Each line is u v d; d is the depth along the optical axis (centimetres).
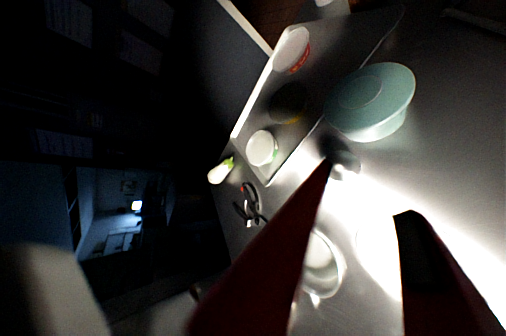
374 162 23.3
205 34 123.8
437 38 20.1
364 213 23.2
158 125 149.8
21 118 110.4
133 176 558.7
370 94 17.4
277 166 39.2
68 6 87.2
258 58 156.2
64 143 132.4
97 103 117.0
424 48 21.0
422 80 20.6
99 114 122.3
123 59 111.7
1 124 108.1
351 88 19.2
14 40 87.4
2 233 167.3
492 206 15.1
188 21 114.1
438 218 17.6
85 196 426.3
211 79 150.0
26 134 117.6
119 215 625.9
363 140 24.0
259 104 50.7
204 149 209.4
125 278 239.6
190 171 227.3
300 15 42.3
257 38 141.9
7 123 109.1
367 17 26.3
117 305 105.1
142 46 111.3
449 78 18.7
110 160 161.4
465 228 16.1
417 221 5.2
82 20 92.6
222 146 220.8
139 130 144.9
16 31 85.8
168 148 182.8
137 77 123.6
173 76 134.1
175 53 123.7
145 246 365.7
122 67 115.5
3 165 151.2
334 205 26.9
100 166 161.1
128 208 654.3
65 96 110.4
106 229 564.3
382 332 19.6
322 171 5.9
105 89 119.9
